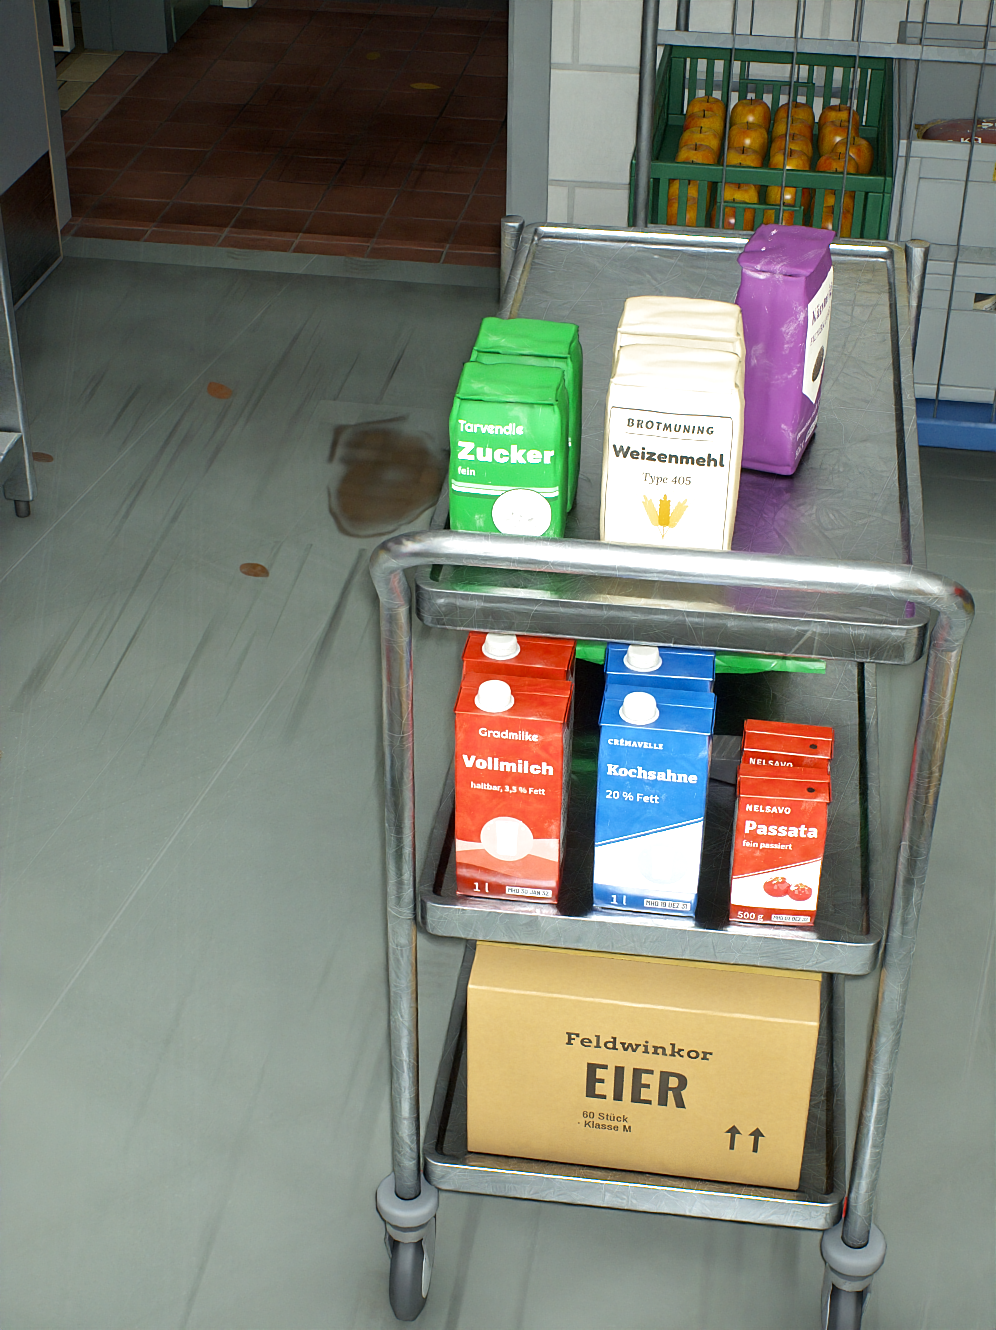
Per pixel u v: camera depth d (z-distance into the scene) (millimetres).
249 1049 2401
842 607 1609
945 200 3212
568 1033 1879
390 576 1549
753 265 1691
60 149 4335
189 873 2659
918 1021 2451
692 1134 1926
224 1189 2228
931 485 3517
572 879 1826
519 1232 2185
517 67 3893
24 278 4052
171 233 4373
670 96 3780
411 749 1701
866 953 1754
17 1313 2092
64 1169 2249
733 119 3718
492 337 1662
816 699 2057
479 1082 1929
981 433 3341
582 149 3976
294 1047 2405
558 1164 1971
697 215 3281
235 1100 2335
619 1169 1967
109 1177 2240
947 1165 2268
